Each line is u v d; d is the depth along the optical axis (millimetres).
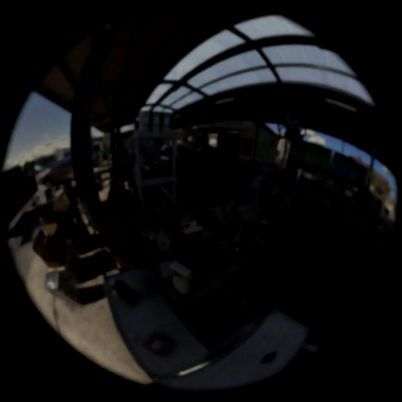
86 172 968
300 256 1227
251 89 4208
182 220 910
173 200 1284
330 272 710
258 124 3100
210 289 424
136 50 1199
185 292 379
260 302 755
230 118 9652
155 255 580
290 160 711
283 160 4852
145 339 227
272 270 1122
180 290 377
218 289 969
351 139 1948
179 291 392
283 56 1072
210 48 1803
